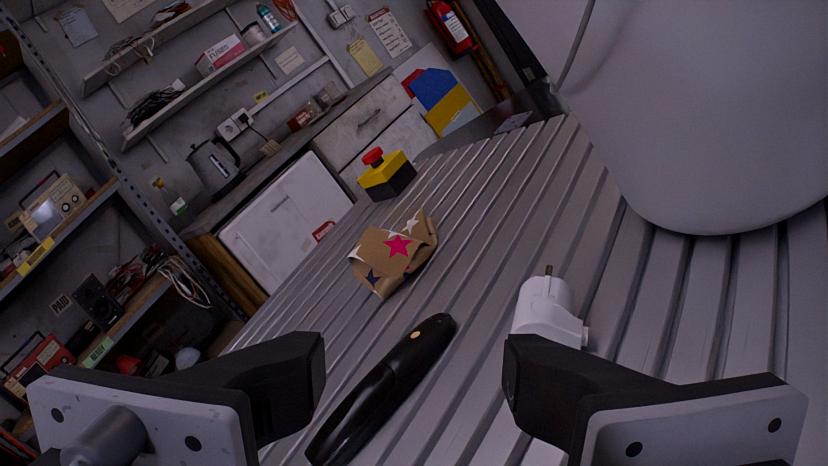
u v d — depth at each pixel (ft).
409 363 1.256
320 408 1.419
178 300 5.958
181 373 0.325
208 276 5.044
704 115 0.783
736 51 0.676
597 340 1.003
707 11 0.652
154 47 5.849
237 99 6.806
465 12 10.081
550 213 1.556
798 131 0.731
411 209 2.352
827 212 0.850
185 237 5.470
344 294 2.009
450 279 1.602
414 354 1.271
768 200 0.834
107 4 5.478
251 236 5.156
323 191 5.821
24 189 4.691
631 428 0.206
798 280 0.750
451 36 9.490
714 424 0.206
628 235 1.219
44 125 4.193
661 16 0.696
